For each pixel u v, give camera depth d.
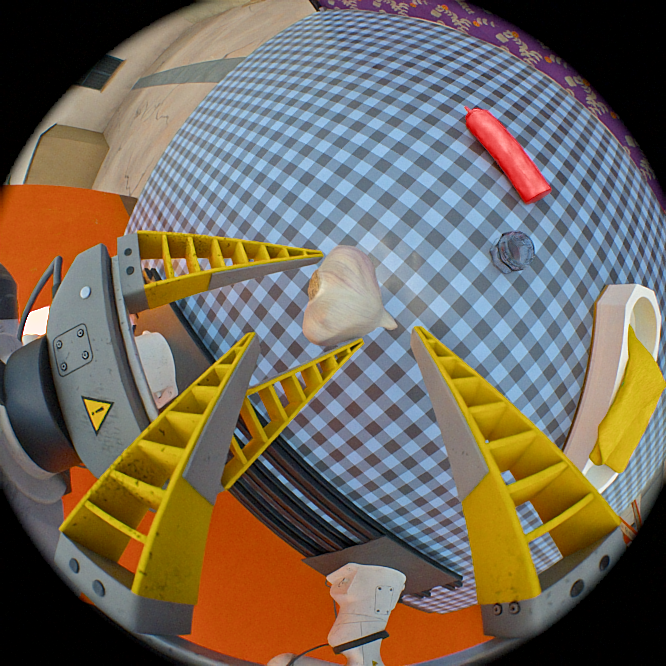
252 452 0.104
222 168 0.416
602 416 0.177
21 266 0.379
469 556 0.350
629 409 0.135
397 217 0.326
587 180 0.180
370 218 0.339
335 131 0.328
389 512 0.400
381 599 0.290
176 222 0.481
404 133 0.293
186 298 0.491
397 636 0.383
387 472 0.389
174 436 0.069
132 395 0.072
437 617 0.505
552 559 0.255
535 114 0.185
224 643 0.189
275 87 0.343
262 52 0.328
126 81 1.769
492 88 0.202
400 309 0.346
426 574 0.344
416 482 0.373
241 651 0.184
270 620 0.337
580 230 0.216
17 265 0.352
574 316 0.246
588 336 0.238
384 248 0.340
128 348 0.085
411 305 0.340
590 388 0.223
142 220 0.541
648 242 0.125
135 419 0.069
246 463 0.096
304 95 0.329
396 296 0.345
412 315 0.341
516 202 0.256
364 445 0.396
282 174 0.373
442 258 0.314
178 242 0.110
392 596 0.303
